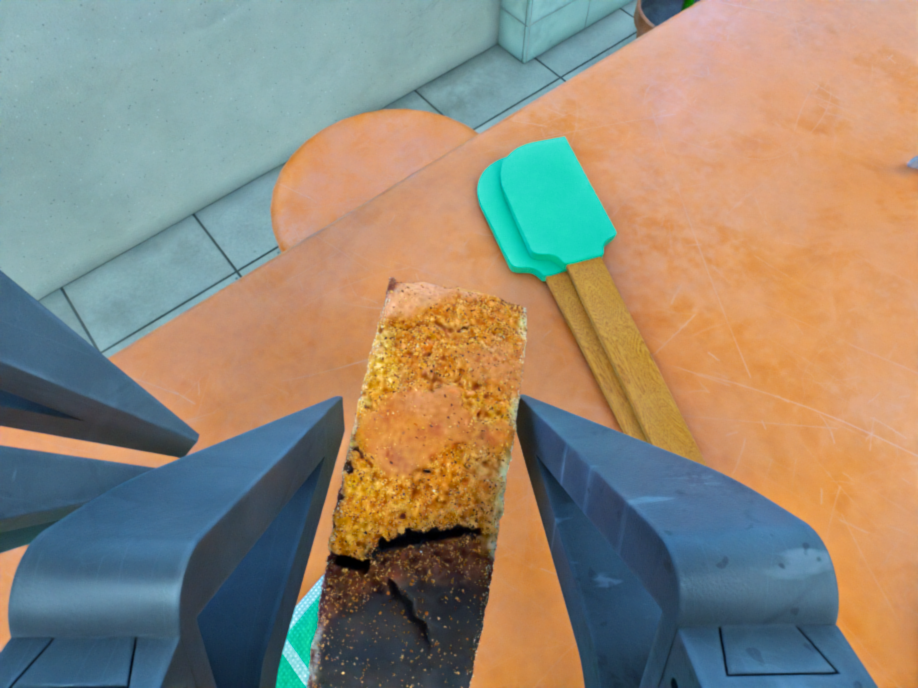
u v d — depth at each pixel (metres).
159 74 1.035
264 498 0.093
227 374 0.285
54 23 0.885
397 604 0.123
